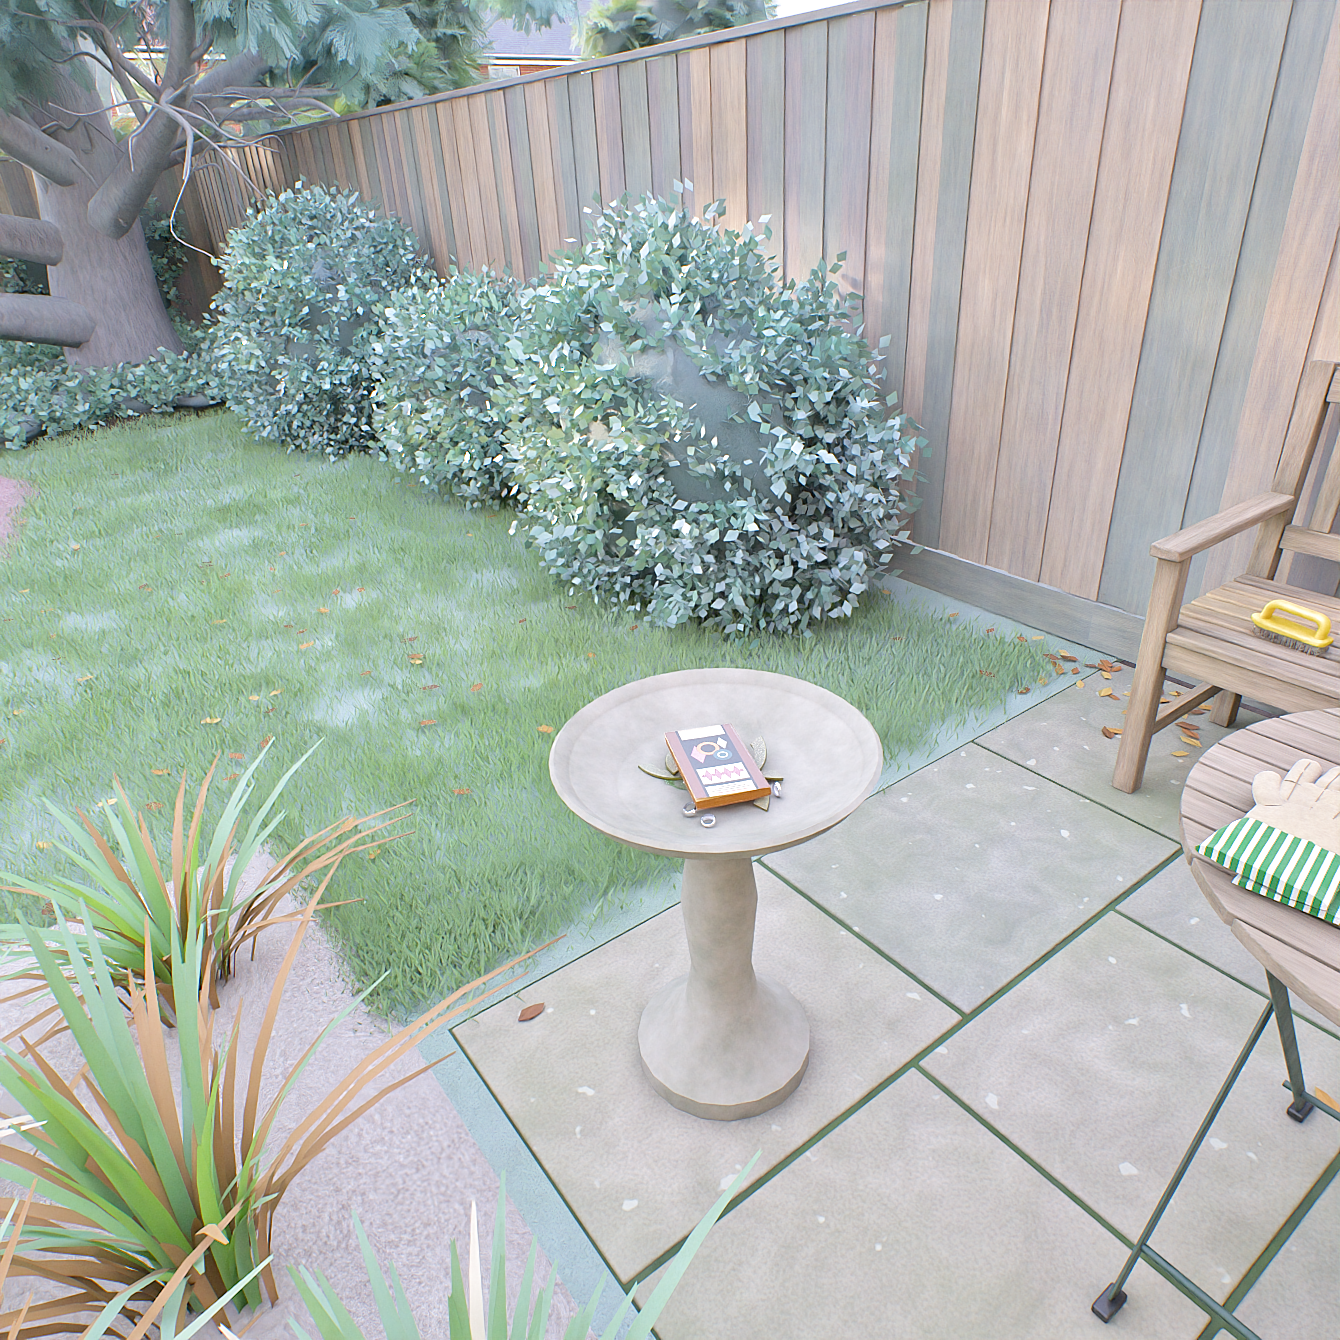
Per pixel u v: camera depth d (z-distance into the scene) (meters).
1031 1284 1.279
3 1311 1.267
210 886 1.721
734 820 1.293
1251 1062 1.571
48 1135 1.292
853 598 2.959
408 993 1.765
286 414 5.365
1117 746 2.420
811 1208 1.387
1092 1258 1.305
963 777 2.332
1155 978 1.739
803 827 1.214
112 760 2.529
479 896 2.008
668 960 1.839
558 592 3.439
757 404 2.711
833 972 1.791
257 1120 1.512
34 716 2.811
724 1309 1.270
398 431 4.420
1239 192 2.201
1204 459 2.463
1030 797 2.246
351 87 7.747
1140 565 2.689
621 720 1.490
